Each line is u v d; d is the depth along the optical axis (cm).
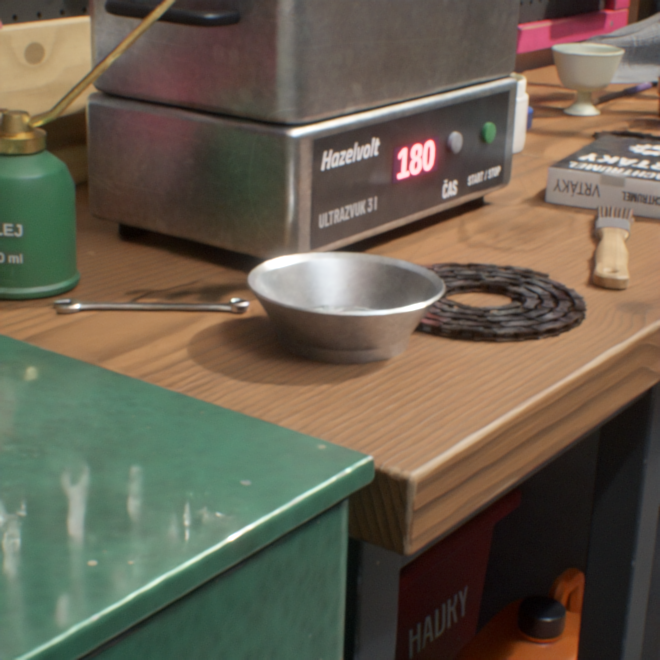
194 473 58.9
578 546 161.0
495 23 105.4
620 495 104.3
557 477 160.3
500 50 106.9
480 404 73.3
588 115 151.0
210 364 77.5
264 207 90.8
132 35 83.7
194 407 65.6
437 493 67.2
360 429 69.7
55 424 63.2
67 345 79.6
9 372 69.0
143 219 97.6
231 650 55.9
